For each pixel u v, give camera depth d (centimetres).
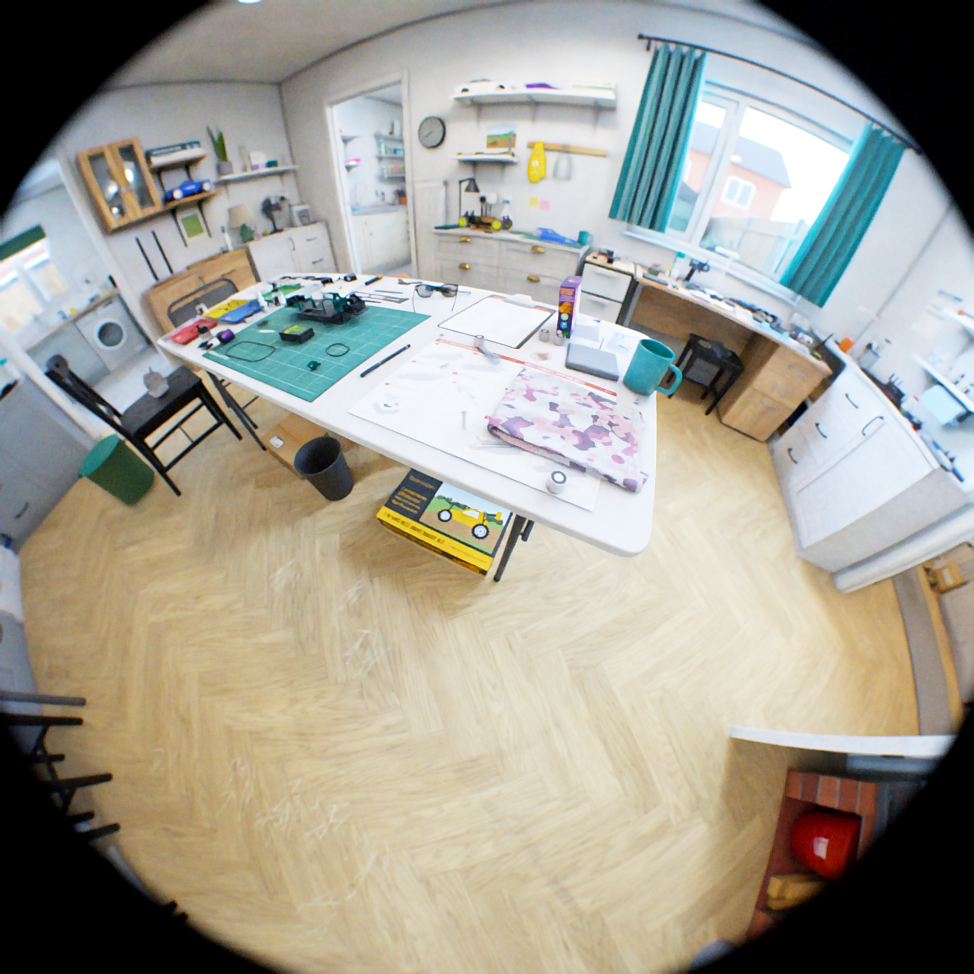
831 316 105.8
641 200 118.6
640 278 127.7
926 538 45.9
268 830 37.9
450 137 135.2
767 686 68.2
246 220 158.8
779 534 112.5
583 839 44.9
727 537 111.7
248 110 104.6
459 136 133.2
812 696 60.8
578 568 102.6
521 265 165.2
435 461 38.0
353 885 32.1
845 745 23.7
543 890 34.5
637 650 83.1
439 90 107.2
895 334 70.1
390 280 90.0
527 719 70.1
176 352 61.7
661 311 164.8
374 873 35.9
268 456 127.8
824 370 99.6
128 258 101.3
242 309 78.4
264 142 137.3
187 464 120.7
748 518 118.8
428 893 33.4
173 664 62.7
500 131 123.5
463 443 39.9
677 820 44.5
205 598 81.2
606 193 133.7
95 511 92.5
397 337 59.5
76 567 70.7
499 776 58.9
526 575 100.4
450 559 96.4
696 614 90.0
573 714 70.8
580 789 55.5
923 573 84.3
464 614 90.7
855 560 81.8
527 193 153.8
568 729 67.9
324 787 51.2
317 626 83.1
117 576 75.8
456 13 59.5
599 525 33.2
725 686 71.4
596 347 62.5
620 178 118.0
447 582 97.4
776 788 42.4
